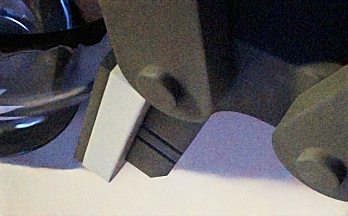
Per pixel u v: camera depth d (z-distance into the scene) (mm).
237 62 71
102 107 88
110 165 103
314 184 70
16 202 144
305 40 68
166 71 70
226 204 161
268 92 73
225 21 65
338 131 63
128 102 83
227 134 166
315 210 169
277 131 68
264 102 75
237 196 163
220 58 68
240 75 73
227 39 67
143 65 71
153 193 155
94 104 88
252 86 74
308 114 63
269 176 167
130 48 70
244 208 162
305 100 66
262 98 75
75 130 153
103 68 79
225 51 68
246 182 164
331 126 63
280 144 70
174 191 157
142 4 63
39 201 146
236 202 162
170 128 92
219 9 63
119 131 91
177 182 158
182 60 67
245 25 69
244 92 75
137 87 73
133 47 70
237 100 77
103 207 151
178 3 60
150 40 67
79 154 106
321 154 67
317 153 67
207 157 163
